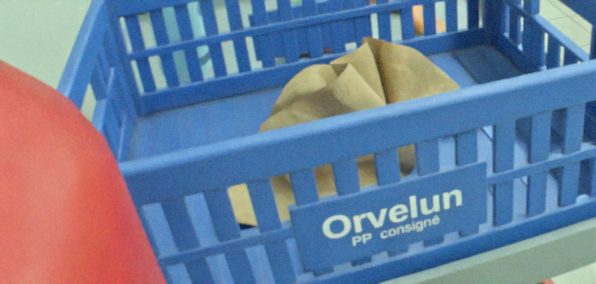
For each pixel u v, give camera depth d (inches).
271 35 23.22
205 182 12.11
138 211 11.82
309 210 13.52
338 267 14.88
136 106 21.78
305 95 18.81
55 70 25.57
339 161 13.28
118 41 20.44
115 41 20.28
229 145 12.16
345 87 17.29
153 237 12.26
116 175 5.18
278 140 12.43
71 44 28.92
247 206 17.43
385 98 21.21
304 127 12.77
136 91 21.55
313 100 17.52
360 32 24.69
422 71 21.53
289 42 23.61
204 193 12.31
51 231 3.84
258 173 12.54
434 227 15.26
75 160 4.59
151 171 11.48
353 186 13.80
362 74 20.27
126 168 11.35
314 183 13.34
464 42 26.81
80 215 4.22
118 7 19.97
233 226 12.96
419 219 14.94
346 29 24.43
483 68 25.50
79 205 4.28
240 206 17.39
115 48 20.10
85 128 5.23
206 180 12.10
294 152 12.68
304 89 18.95
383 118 13.23
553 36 21.88
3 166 3.80
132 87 21.40
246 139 12.35
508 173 15.47
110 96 18.65
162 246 16.28
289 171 12.84
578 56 20.54
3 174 3.75
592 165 16.75
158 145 20.70
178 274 15.41
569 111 15.43
